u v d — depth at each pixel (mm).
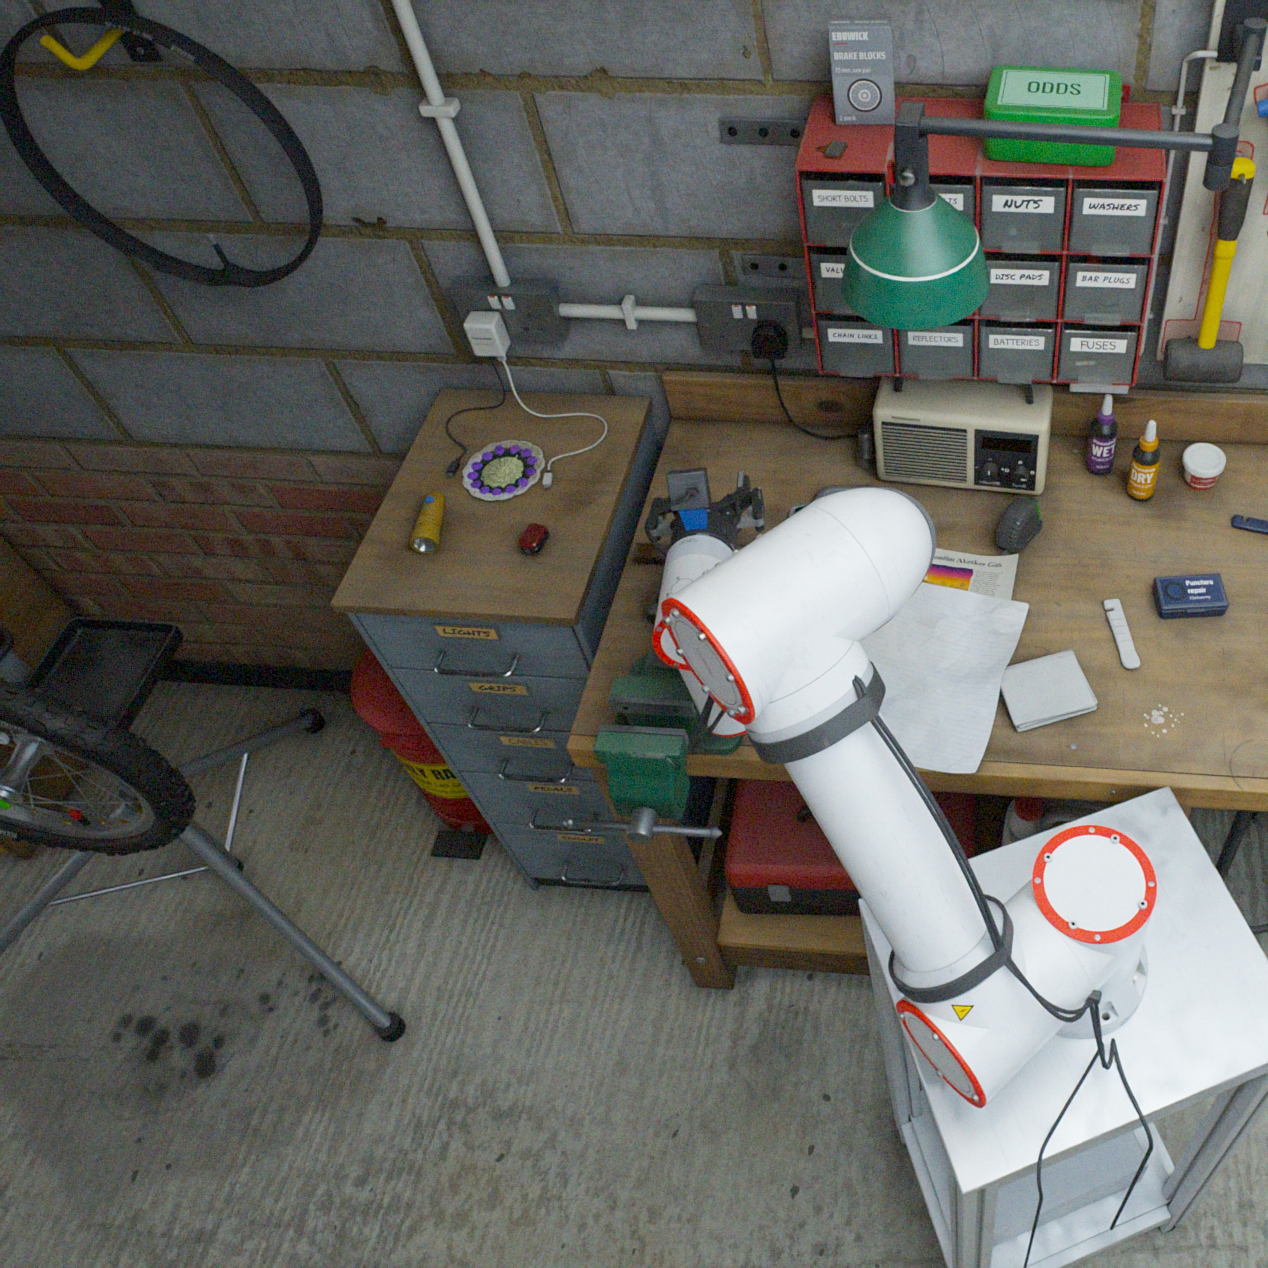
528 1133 2008
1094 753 1433
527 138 1492
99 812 2416
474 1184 1959
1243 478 1725
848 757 919
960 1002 987
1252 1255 1875
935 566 1626
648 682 1348
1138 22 1317
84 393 1924
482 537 1635
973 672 1505
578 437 1761
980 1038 994
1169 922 1267
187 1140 2009
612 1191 1949
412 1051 2099
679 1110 2028
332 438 1959
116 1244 1910
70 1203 1949
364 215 1604
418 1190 1954
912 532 942
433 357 1798
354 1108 2038
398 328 1758
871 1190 1944
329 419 1923
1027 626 1559
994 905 1043
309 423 1935
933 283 1123
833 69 1312
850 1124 2009
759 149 1477
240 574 2284
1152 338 1657
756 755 1439
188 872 2229
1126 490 1713
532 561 1606
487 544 1627
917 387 1643
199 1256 1897
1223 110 1347
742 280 1637
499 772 1858
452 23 1382
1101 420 1658
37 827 1498
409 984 2176
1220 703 1476
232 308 1754
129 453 2031
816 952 2006
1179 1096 1154
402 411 1895
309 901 2284
